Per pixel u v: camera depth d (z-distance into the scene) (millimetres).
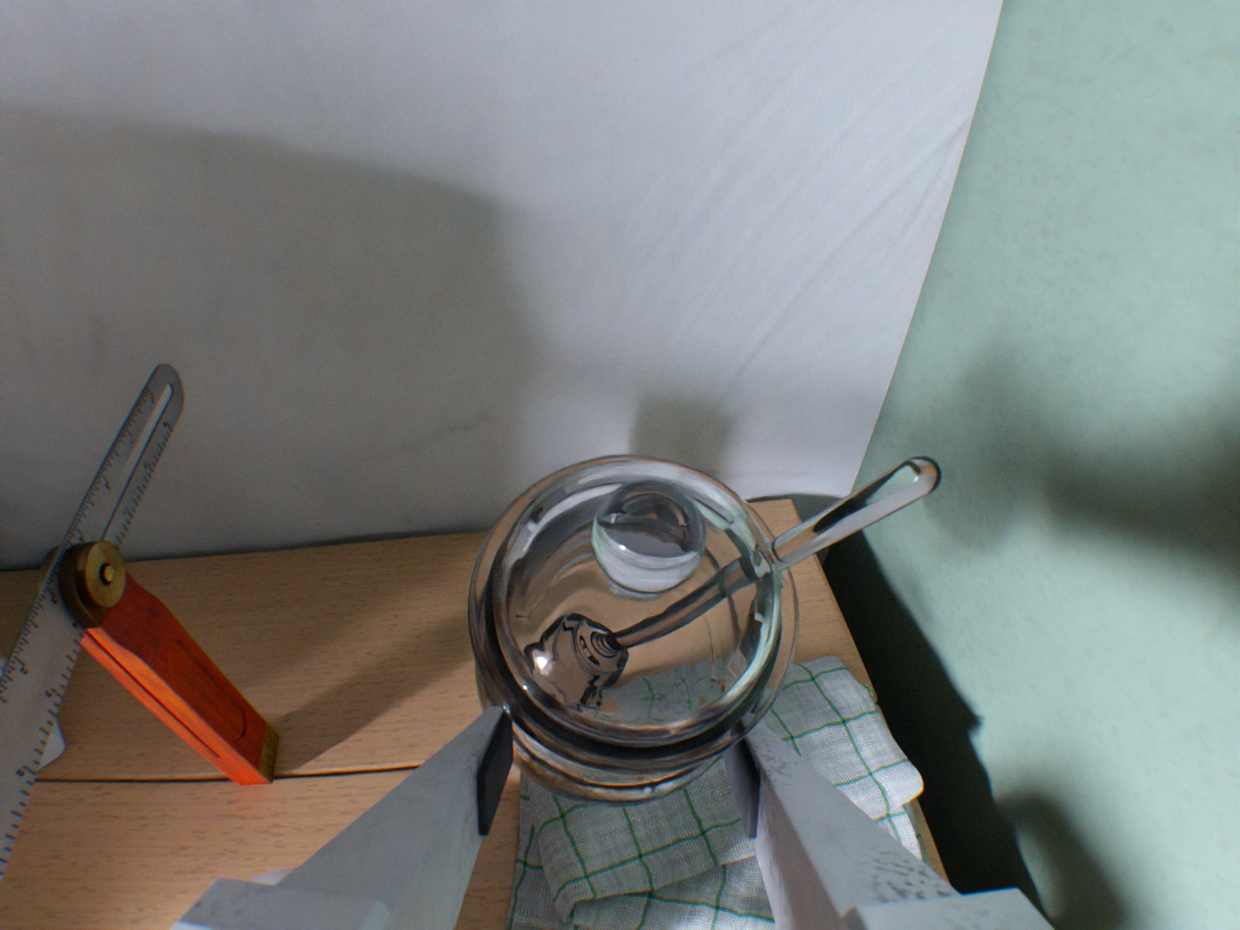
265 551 397
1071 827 242
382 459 370
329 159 253
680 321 336
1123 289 205
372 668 338
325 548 398
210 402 323
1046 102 226
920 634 368
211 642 346
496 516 416
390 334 315
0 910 232
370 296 299
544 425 373
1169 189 179
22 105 208
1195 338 178
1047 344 248
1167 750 194
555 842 251
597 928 234
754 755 127
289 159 250
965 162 283
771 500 443
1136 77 181
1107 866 219
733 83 256
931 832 358
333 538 409
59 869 248
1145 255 193
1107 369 218
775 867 105
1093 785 230
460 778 112
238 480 363
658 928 235
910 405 361
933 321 329
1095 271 217
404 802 102
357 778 294
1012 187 255
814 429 402
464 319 317
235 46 215
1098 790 227
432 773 114
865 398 389
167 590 371
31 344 278
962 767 327
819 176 289
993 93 255
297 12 212
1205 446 178
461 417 359
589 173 276
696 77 252
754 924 237
